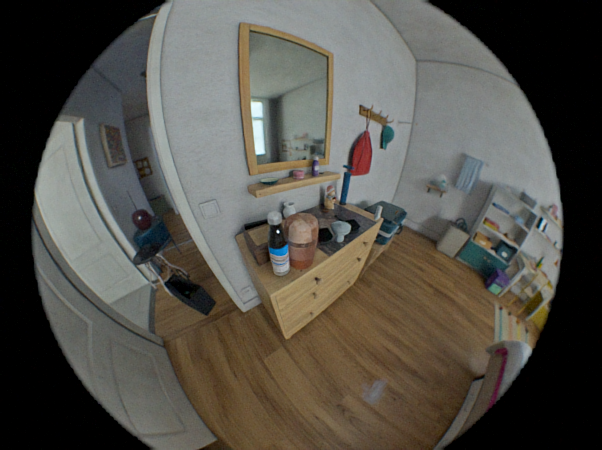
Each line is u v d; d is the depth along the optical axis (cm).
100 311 31.5
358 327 100.9
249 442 27.2
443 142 131.9
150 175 255.8
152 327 83.9
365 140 92.1
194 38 16.7
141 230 116.5
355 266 100.8
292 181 69.7
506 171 64.2
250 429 36.5
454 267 140.1
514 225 68.0
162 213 299.6
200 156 46.8
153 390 27.4
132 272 104.9
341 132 85.5
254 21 21.4
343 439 29.5
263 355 84.3
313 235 44.5
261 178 69.0
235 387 61.7
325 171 93.9
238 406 50.1
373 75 71.8
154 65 15.4
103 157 60.7
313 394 60.9
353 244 72.4
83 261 52.5
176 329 90.1
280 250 42.5
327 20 30.3
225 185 59.4
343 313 112.9
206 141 45.3
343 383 65.7
